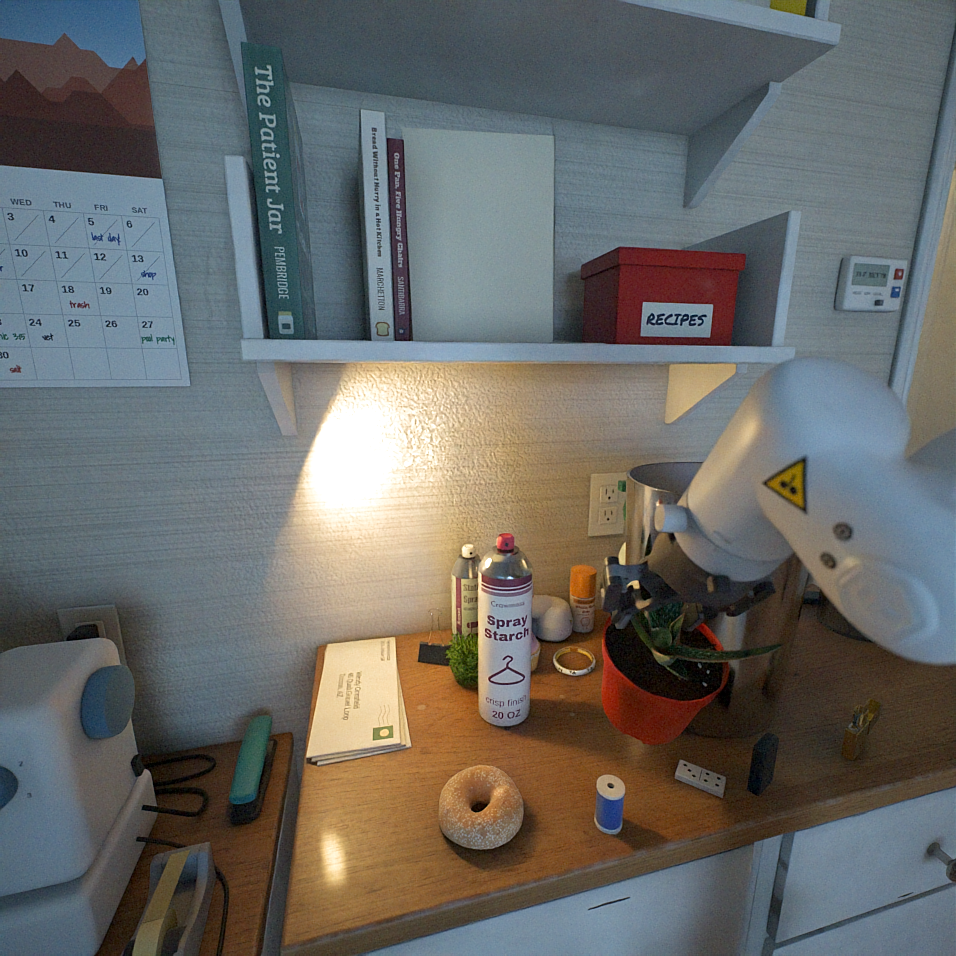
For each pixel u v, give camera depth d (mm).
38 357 620
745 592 351
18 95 561
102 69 575
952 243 1791
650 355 578
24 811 462
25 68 558
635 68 595
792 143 817
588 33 533
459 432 785
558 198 742
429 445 778
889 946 655
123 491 684
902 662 760
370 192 519
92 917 497
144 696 754
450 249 599
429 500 798
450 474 797
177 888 556
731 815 501
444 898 422
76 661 525
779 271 624
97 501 679
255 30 529
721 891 527
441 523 812
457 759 571
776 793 527
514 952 469
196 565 730
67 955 489
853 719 566
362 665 737
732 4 511
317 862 452
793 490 243
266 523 742
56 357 625
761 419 249
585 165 741
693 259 633
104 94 580
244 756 701
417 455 777
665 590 402
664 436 882
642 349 574
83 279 614
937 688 699
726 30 528
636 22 516
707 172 736
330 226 674
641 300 635
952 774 560
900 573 205
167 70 594
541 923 469
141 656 740
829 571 237
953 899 653
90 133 585
